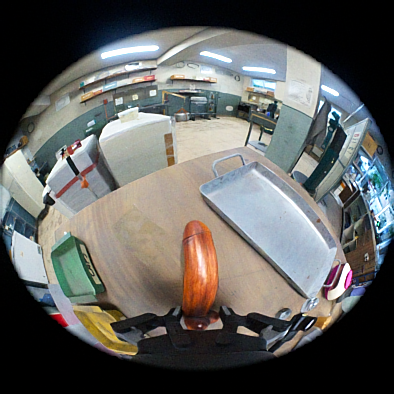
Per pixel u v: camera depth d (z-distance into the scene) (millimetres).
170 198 213
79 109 848
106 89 832
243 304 96
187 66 1195
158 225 181
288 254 143
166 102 2097
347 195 990
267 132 3023
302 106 377
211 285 87
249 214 195
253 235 171
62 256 90
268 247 156
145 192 220
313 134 547
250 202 211
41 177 959
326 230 138
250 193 224
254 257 150
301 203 193
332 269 79
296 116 543
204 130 2542
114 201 203
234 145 2076
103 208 191
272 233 172
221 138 2254
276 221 186
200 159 288
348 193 942
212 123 3073
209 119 3388
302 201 190
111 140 575
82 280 80
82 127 1493
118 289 99
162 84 1774
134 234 167
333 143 429
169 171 257
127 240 159
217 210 181
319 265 107
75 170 326
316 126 447
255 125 3737
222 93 2940
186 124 2888
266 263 141
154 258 147
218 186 222
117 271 122
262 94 2426
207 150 1869
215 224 186
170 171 257
